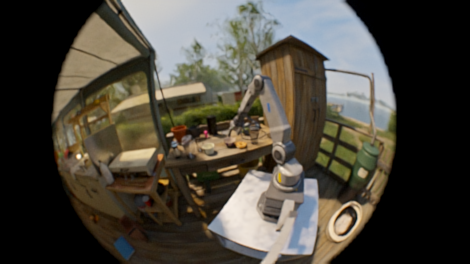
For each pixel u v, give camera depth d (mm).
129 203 703
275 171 460
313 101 943
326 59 823
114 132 832
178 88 5047
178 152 759
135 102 3810
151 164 794
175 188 1207
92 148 422
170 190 1207
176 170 710
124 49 535
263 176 703
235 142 954
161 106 5318
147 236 518
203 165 770
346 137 2547
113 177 595
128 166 640
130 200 751
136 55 767
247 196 557
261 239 272
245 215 429
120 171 616
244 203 509
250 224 369
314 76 857
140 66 859
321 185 989
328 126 4100
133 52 674
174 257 368
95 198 362
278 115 362
